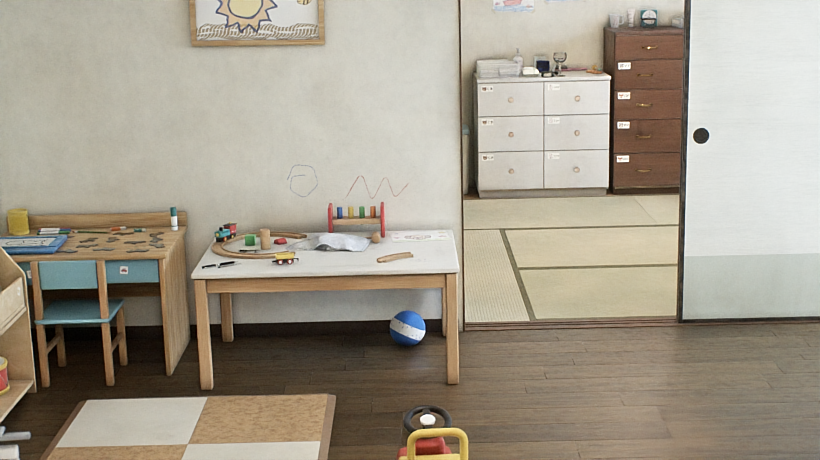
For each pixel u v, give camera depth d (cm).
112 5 508.4
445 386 473.9
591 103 800.7
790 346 509.9
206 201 526.8
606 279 615.0
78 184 525.1
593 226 728.3
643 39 791.6
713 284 539.1
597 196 812.3
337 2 508.3
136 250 485.1
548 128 804.3
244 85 515.9
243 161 523.0
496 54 838.3
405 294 536.2
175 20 509.8
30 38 511.3
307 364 502.6
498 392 466.2
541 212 769.1
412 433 327.3
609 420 436.6
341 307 537.5
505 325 545.5
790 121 523.2
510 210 777.0
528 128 804.3
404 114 518.7
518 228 727.9
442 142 521.4
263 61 513.7
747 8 512.6
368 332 539.7
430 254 485.7
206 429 435.3
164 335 489.4
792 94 520.6
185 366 503.8
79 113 518.3
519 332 536.8
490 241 698.3
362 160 523.1
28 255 483.1
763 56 517.1
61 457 414.3
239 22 509.4
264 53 512.9
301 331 539.6
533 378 480.2
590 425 432.5
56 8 508.6
